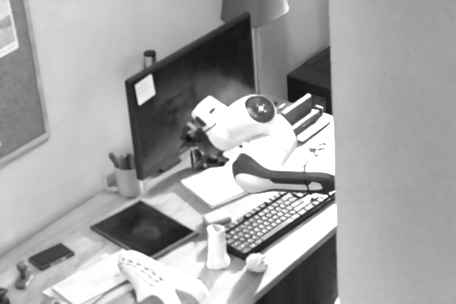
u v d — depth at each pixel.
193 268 3.194
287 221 3.353
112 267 3.178
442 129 1.597
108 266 3.182
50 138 3.291
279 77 4.161
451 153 1.607
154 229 3.325
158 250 3.243
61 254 3.213
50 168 3.321
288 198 3.443
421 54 1.562
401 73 1.592
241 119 2.726
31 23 3.096
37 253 3.220
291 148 2.798
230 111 2.755
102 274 3.153
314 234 3.334
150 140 3.290
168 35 3.600
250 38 3.559
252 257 3.172
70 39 3.257
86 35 3.305
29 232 3.317
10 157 3.157
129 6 3.421
